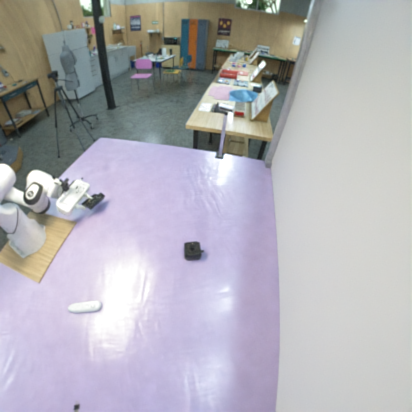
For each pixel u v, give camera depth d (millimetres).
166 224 897
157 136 2960
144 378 490
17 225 612
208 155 1302
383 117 307
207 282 728
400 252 239
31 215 845
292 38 5345
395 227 260
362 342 260
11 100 2806
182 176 1135
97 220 878
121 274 718
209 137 3040
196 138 1582
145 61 3966
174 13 5281
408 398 169
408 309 196
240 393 480
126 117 3396
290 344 515
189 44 5745
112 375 481
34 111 3192
